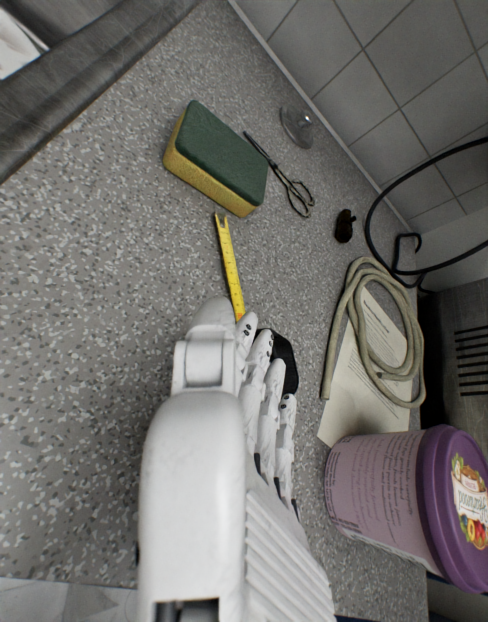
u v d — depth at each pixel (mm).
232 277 292
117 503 191
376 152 553
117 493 192
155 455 57
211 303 101
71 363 195
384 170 575
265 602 81
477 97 458
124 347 219
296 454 295
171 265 261
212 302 102
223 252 292
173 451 57
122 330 221
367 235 511
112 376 208
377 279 488
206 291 277
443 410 508
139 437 209
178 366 75
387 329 480
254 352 188
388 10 408
